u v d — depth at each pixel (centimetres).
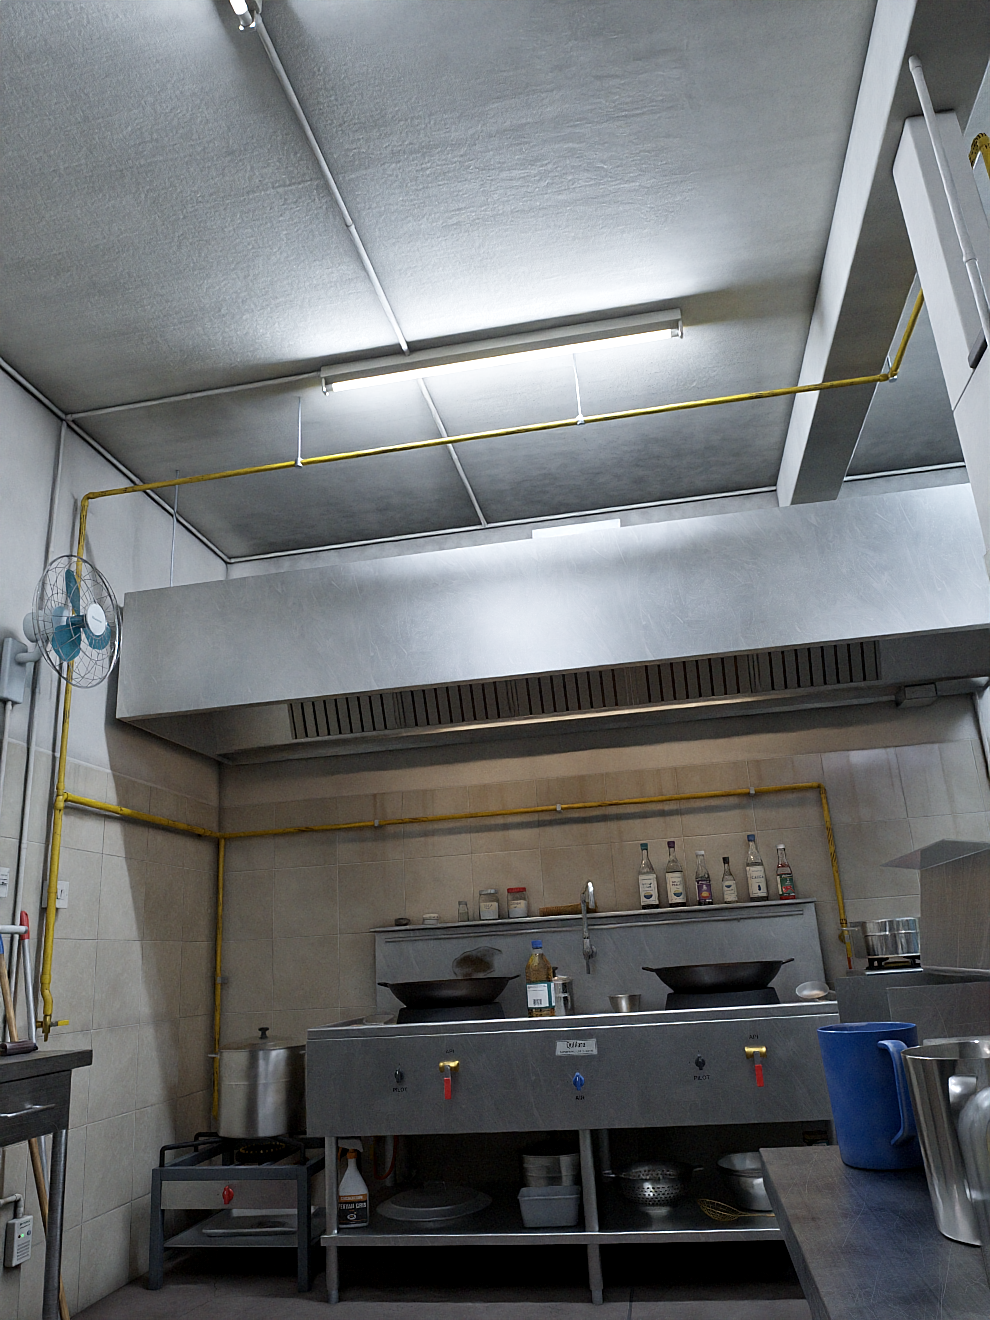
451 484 403.5
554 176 245.7
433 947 385.5
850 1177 88.2
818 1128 345.5
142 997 347.0
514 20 202.9
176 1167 320.3
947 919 135.0
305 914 404.6
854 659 374.2
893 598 302.8
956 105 204.2
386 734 405.2
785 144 239.3
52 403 328.9
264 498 405.5
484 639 324.5
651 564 321.3
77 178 236.3
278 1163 376.5
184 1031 373.7
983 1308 55.0
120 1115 324.7
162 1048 356.3
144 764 368.2
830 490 381.1
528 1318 267.6
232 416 344.1
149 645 348.1
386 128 228.2
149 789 368.8
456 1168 364.1
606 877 386.2
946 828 367.7
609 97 223.3
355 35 204.1
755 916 364.4
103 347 301.4
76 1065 235.4
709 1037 285.8
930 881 145.7
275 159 235.0
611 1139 357.2
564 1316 267.4
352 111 222.9
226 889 414.3
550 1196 301.6
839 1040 94.0
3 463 302.3
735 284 290.5
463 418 354.8
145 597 354.5
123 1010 334.0
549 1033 294.6
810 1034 281.0
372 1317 275.1
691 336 314.5
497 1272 309.5
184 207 248.0
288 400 336.6
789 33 209.1
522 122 228.8
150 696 341.8
